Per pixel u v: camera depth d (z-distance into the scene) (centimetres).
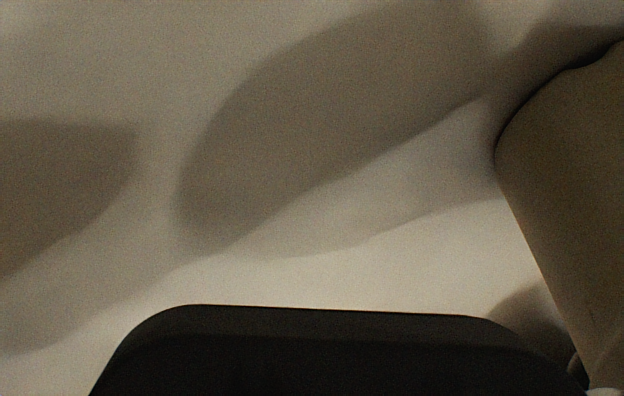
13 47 28.9
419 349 13.3
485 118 38.6
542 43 37.0
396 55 34.7
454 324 15.1
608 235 35.9
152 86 31.6
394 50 34.5
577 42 37.7
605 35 38.0
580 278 36.5
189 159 34.3
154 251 36.7
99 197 33.9
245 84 33.0
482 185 41.3
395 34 34.0
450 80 36.5
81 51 29.8
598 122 37.1
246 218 37.3
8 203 32.6
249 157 35.3
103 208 34.3
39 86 30.1
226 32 31.3
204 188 35.5
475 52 36.0
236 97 33.2
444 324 15.1
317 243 39.9
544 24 36.4
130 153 33.2
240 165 35.4
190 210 36.0
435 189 40.4
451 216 41.9
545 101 38.2
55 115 31.0
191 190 35.3
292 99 34.2
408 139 37.8
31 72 29.7
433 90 36.5
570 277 36.9
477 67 36.6
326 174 37.4
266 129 34.7
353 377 13.3
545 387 13.4
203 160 34.6
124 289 37.5
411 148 38.2
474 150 39.6
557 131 37.7
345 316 15.3
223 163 35.0
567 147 37.3
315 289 41.8
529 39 36.6
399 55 34.7
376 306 44.3
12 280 35.0
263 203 37.1
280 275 40.3
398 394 13.3
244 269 39.3
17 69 29.4
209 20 30.8
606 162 36.5
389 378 13.3
